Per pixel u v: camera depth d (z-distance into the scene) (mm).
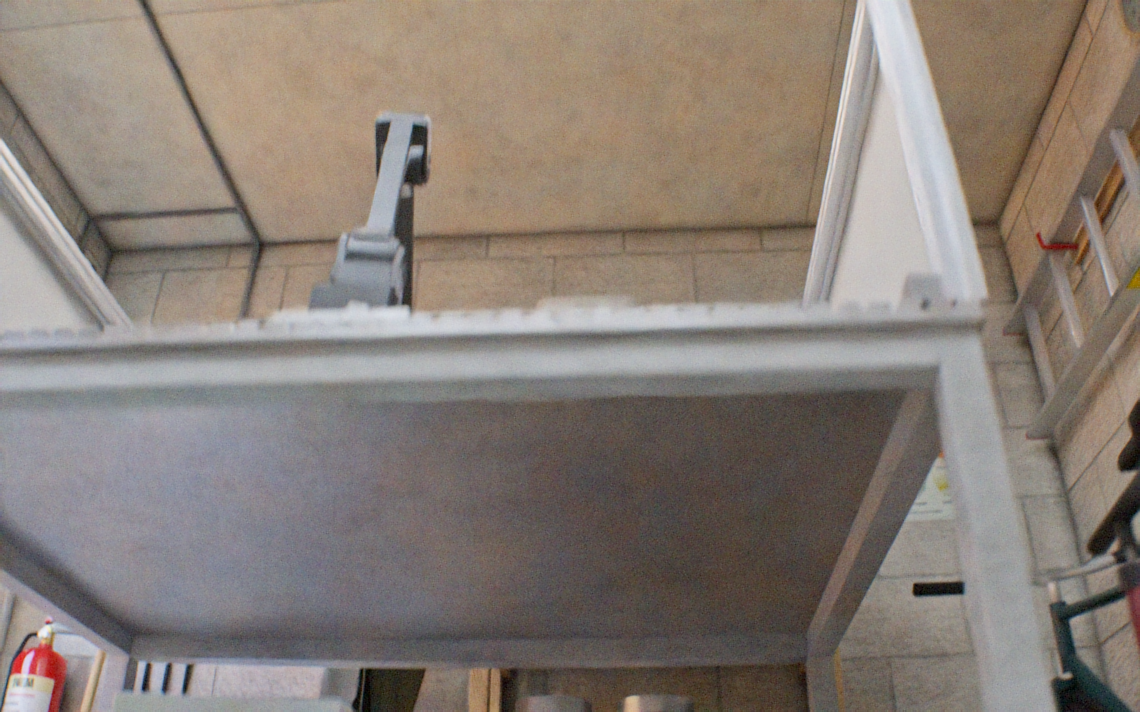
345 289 1221
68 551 1707
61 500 1520
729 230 3416
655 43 2754
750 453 1361
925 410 1160
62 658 2645
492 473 1415
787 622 1982
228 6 2629
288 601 1897
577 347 1114
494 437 1325
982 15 2640
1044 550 2774
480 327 1123
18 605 2840
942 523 2836
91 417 1290
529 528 1579
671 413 1269
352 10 2652
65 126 2993
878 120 1561
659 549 1651
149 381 1125
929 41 2724
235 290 3397
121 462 1401
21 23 2648
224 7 2631
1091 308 2666
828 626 1847
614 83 2880
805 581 1783
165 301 3391
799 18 2671
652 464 1389
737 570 1734
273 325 1142
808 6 2636
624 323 1114
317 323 1149
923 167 1207
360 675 2575
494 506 1509
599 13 2667
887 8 1360
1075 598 2695
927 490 2889
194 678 2710
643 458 1374
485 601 1875
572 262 3379
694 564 1709
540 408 1260
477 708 2387
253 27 2693
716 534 1598
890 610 2715
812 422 1288
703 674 2656
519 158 3144
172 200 3297
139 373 1131
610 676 2667
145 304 3389
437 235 3463
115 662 2082
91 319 2103
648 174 3203
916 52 1311
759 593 1835
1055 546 2777
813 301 2067
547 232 3454
